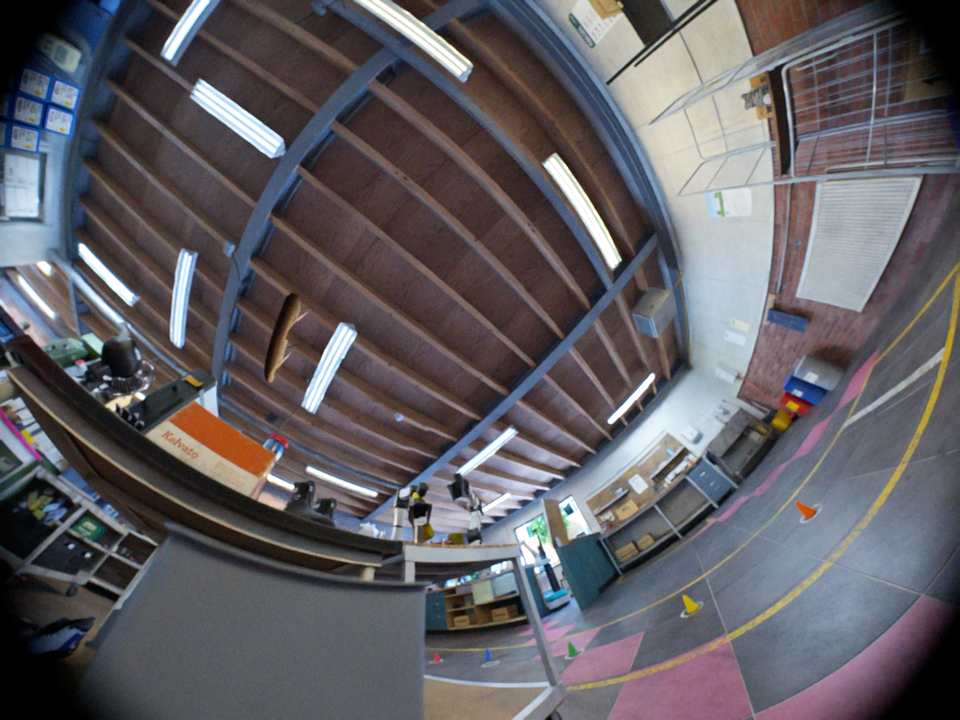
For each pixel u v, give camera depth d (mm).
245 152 900
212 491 196
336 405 2362
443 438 3185
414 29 614
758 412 2078
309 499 468
